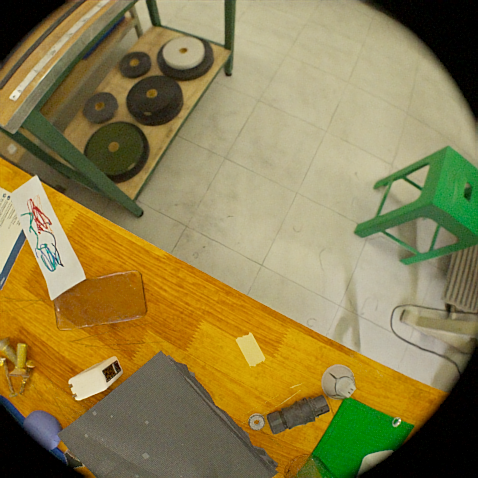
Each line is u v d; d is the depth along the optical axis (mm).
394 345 1032
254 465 269
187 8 1446
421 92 1314
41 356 329
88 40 425
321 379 323
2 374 321
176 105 1032
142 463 270
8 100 375
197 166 1208
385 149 1228
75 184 1194
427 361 1011
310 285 1091
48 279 350
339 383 298
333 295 1081
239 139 1237
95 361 329
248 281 1096
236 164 1210
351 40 1390
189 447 275
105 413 283
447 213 693
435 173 749
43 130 475
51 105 1065
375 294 1080
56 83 446
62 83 1091
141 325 339
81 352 331
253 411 316
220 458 272
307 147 1228
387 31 1426
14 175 388
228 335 337
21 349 314
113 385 322
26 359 328
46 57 392
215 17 1423
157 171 1204
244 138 1238
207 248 1126
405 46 1400
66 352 331
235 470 268
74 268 354
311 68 1334
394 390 317
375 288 1085
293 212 1159
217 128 1251
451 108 1298
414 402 312
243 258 1116
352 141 1236
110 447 274
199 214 1159
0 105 374
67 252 360
